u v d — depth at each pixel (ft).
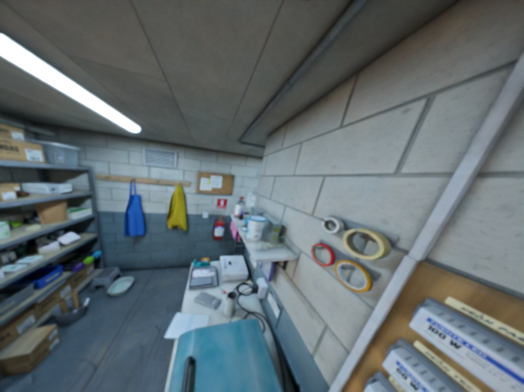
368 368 1.013
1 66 1.853
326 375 1.367
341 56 1.226
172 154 5.708
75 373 3.288
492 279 0.637
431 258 0.812
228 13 0.994
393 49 1.090
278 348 2.149
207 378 1.391
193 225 6.891
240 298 2.981
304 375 1.628
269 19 1.004
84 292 5.375
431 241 0.787
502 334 0.584
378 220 1.078
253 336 1.821
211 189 6.525
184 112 2.672
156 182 5.852
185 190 6.297
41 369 3.296
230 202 7.006
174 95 2.122
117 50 1.407
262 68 1.444
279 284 2.323
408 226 0.916
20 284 3.785
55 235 4.886
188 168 6.050
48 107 3.143
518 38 0.631
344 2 0.871
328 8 0.908
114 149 5.220
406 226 0.925
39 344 3.320
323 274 1.512
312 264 1.675
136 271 6.755
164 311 4.963
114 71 1.723
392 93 1.068
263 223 2.201
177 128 3.676
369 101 1.224
